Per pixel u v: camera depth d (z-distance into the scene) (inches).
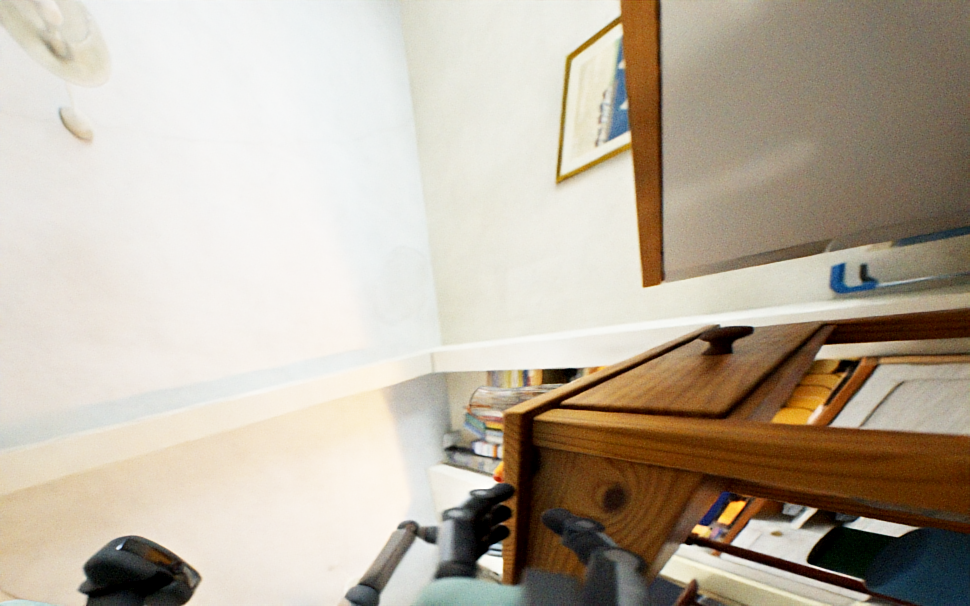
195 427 62.96
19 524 58.97
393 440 107.29
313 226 66.43
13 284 46.85
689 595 58.27
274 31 51.41
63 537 63.88
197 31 46.88
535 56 50.78
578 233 60.02
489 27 52.58
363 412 94.81
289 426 82.61
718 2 7.59
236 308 64.59
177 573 18.41
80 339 53.37
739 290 49.75
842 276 42.10
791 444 5.12
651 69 8.97
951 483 4.21
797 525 49.63
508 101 56.23
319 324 75.90
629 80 9.33
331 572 117.65
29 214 45.06
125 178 48.81
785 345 10.20
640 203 12.28
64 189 45.91
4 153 41.88
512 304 77.23
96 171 46.91
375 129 65.55
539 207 62.01
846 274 42.19
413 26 59.65
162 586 18.01
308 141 59.96
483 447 99.85
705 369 9.28
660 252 13.80
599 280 61.94
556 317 71.68
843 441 4.83
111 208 49.27
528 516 11.47
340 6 54.69
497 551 29.64
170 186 51.95
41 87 41.42
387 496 117.96
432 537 32.61
